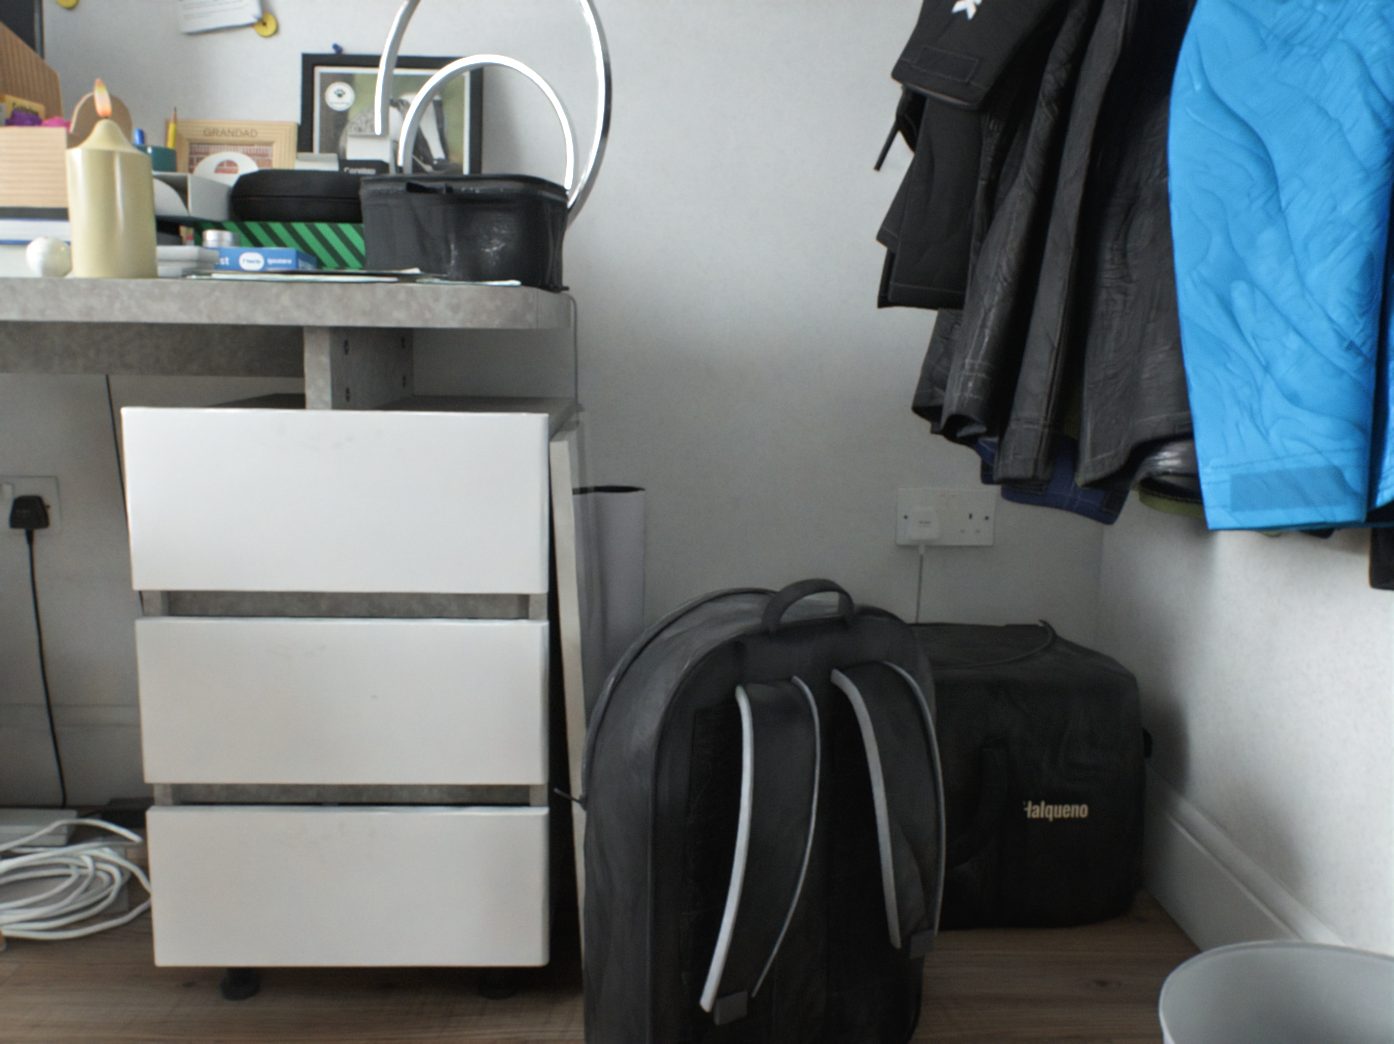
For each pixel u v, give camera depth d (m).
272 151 1.664
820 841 1.116
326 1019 1.270
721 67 1.683
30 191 1.302
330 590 1.177
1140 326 1.015
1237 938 1.353
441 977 1.355
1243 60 0.935
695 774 1.026
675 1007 1.057
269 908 1.228
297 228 1.434
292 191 1.426
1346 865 1.171
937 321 1.350
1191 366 0.950
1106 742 1.460
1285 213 0.907
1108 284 1.069
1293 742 1.270
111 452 1.741
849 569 1.806
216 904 1.226
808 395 1.761
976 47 1.160
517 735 1.207
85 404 1.729
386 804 1.509
